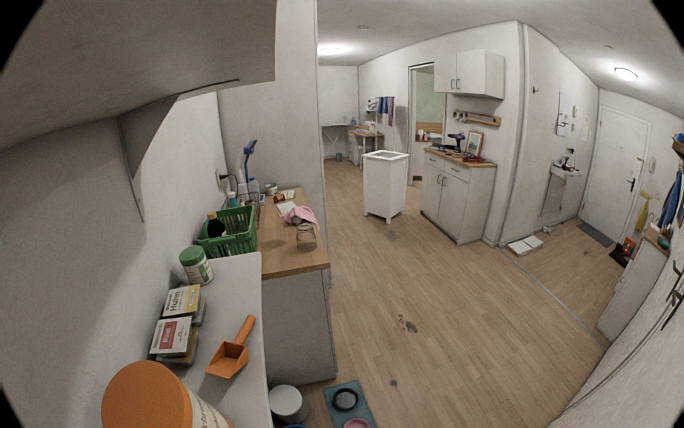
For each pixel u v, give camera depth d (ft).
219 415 0.721
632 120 4.368
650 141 3.648
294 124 4.235
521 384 3.255
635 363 0.901
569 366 3.146
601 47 2.397
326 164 17.723
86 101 0.363
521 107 5.211
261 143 4.224
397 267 7.005
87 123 0.619
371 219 9.709
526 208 7.095
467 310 5.315
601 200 7.633
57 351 0.305
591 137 7.080
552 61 4.440
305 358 3.426
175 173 1.912
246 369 1.108
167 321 1.140
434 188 8.543
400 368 4.159
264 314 2.741
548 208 7.919
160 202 1.580
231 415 0.846
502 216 7.053
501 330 4.593
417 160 13.252
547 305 4.923
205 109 2.872
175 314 1.202
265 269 2.528
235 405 0.901
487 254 7.281
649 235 2.291
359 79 16.520
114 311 0.798
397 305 5.696
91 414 0.322
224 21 0.319
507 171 6.337
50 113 0.226
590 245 7.075
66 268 0.497
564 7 1.877
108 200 0.886
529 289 5.595
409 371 4.076
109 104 0.560
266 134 4.170
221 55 0.567
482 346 4.323
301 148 4.506
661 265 1.761
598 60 3.254
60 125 0.374
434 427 2.952
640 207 5.102
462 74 5.896
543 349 3.806
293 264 2.604
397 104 12.150
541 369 3.385
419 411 3.286
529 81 4.662
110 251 0.872
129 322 0.907
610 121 5.798
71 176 0.554
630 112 4.340
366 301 5.872
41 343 0.230
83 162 0.639
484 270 6.584
